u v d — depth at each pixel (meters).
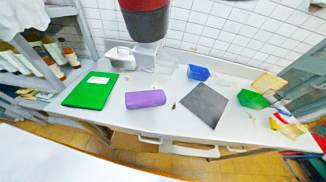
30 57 0.276
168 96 0.386
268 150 0.455
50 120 0.931
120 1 0.104
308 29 0.371
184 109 0.351
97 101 0.306
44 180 0.158
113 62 0.450
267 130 0.330
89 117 0.278
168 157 0.953
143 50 0.180
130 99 0.307
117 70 0.464
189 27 0.454
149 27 0.128
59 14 0.337
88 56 0.650
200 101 0.376
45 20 0.271
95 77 0.386
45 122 0.994
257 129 0.328
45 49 0.486
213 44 0.500
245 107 0.405
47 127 0.962
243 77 0.600
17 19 0.208
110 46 0.549
